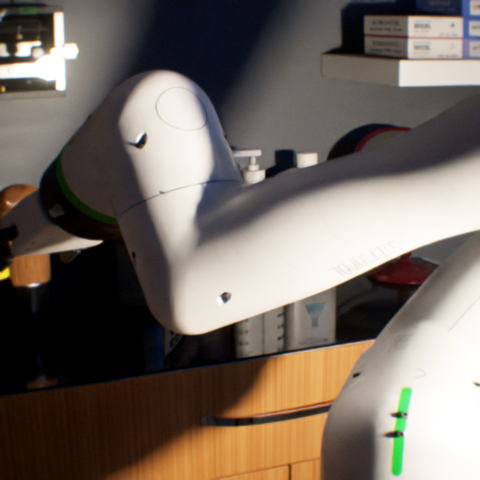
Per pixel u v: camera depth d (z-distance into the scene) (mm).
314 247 705
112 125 770
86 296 1599
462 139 662
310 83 1663
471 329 866
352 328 1402
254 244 714
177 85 777
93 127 791
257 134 1648
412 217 687
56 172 859
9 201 1330
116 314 1475
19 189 1337
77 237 964
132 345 1337
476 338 866
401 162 685
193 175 752
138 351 1313
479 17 1514
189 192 747
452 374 774
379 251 709
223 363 1279
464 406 731
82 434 1218
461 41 1506
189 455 1289
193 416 1276
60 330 1401
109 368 1250
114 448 1242
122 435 1241
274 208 713
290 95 1654
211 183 755
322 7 1635
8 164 1493
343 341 1347
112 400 1223
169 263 740
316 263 711
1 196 1338
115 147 768
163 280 744
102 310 1495
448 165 666
